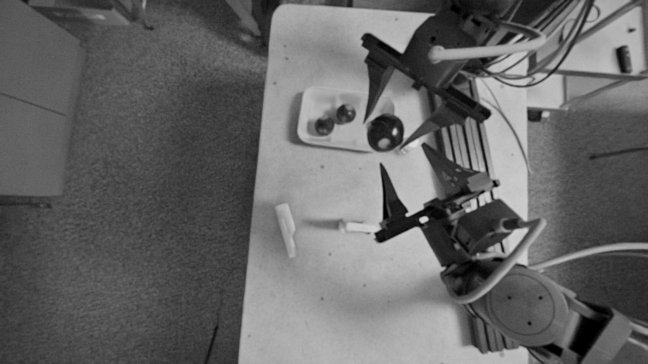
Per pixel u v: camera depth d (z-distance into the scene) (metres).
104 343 1.318
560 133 1.439
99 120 1.434
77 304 1.336
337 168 0.666
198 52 1.476
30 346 1.315
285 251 0.645
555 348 0.272
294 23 0.705
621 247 0.234
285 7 0.710
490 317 0.204
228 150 1.421
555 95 1.273
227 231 1.377
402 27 0.706
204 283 1.350
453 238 0.263
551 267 1.366
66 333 1.322
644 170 1.420
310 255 0.644
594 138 1.437
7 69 1.077
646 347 0.222
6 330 1.322
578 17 0.249
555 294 0.198
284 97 0.684
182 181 1.402
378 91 0.299
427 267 0.643
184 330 1.326
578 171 1.418
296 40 0.700
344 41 0.701
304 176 0.664
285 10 0.709
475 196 0.309
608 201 1.402
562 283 1.358
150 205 1.389
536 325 0.197
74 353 1.313
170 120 1.436
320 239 0.648
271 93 0.685
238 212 1.387
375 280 0.639
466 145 0.639
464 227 0.214
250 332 0.626
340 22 0.706
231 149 1.421
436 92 0.280
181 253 1.365
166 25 1.492
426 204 0.314
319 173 0.665
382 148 0.322
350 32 0.703
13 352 1.311
